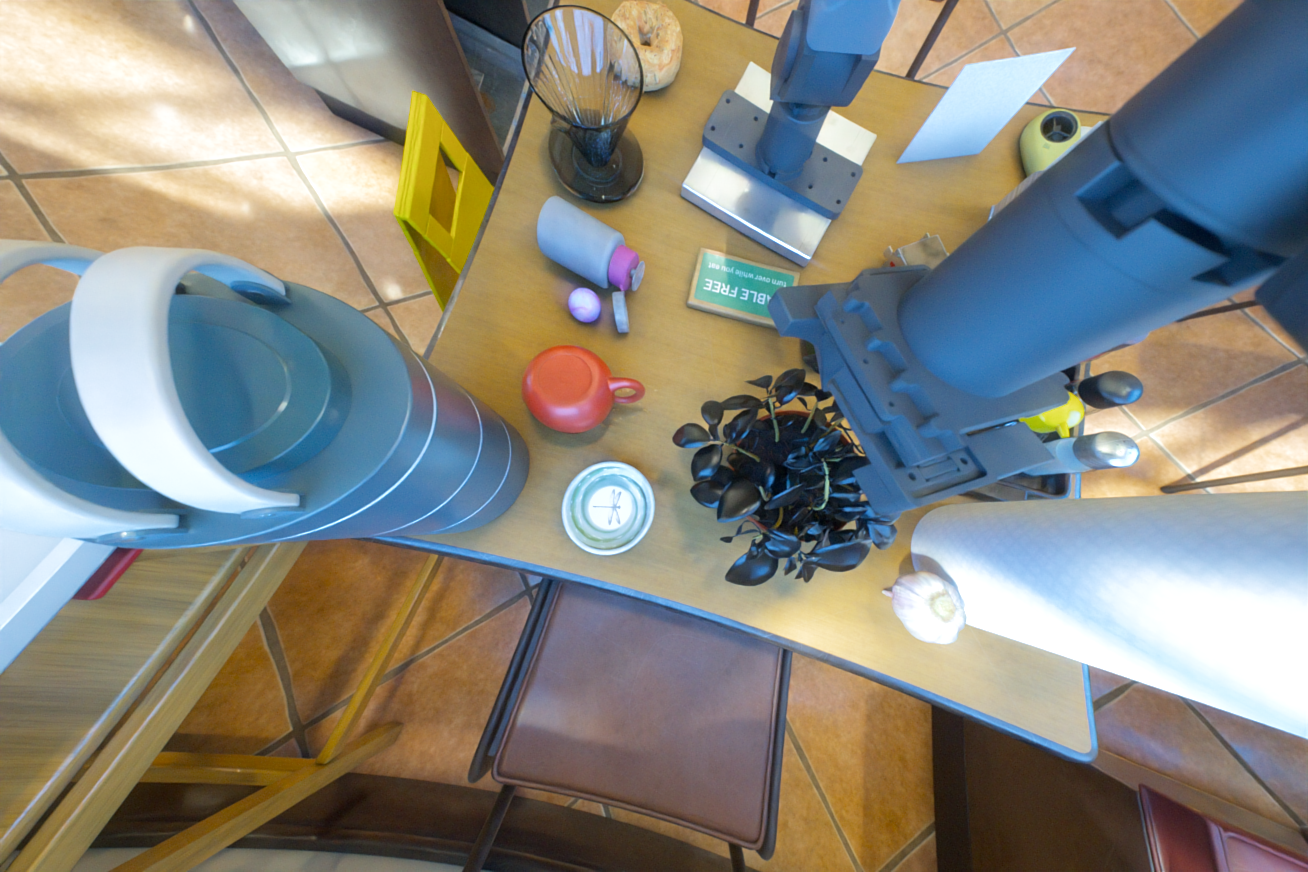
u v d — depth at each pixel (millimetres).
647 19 540
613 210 509
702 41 572
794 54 401
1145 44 1655
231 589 557
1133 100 122
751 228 508
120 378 161
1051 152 561
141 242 1164
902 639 430
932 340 154
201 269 202
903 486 152
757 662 644
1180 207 111
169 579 540
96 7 1278
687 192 513
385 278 1209
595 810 984
